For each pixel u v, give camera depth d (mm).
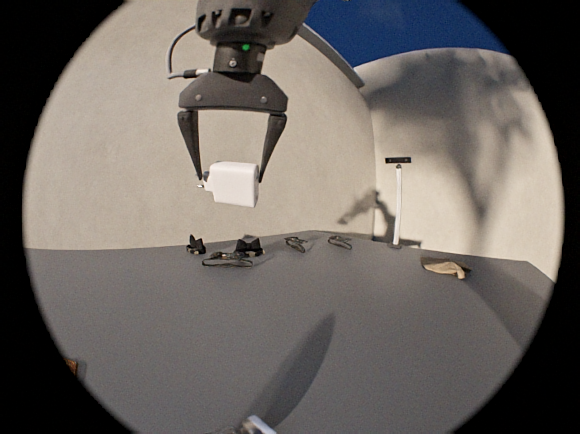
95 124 190
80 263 132
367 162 1767
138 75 261
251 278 330
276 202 881
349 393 73
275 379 96
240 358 119
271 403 66
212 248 525
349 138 1429
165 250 429
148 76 303
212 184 199
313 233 906
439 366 60
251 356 125
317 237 798
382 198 1965
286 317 205
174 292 219
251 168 188
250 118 717
